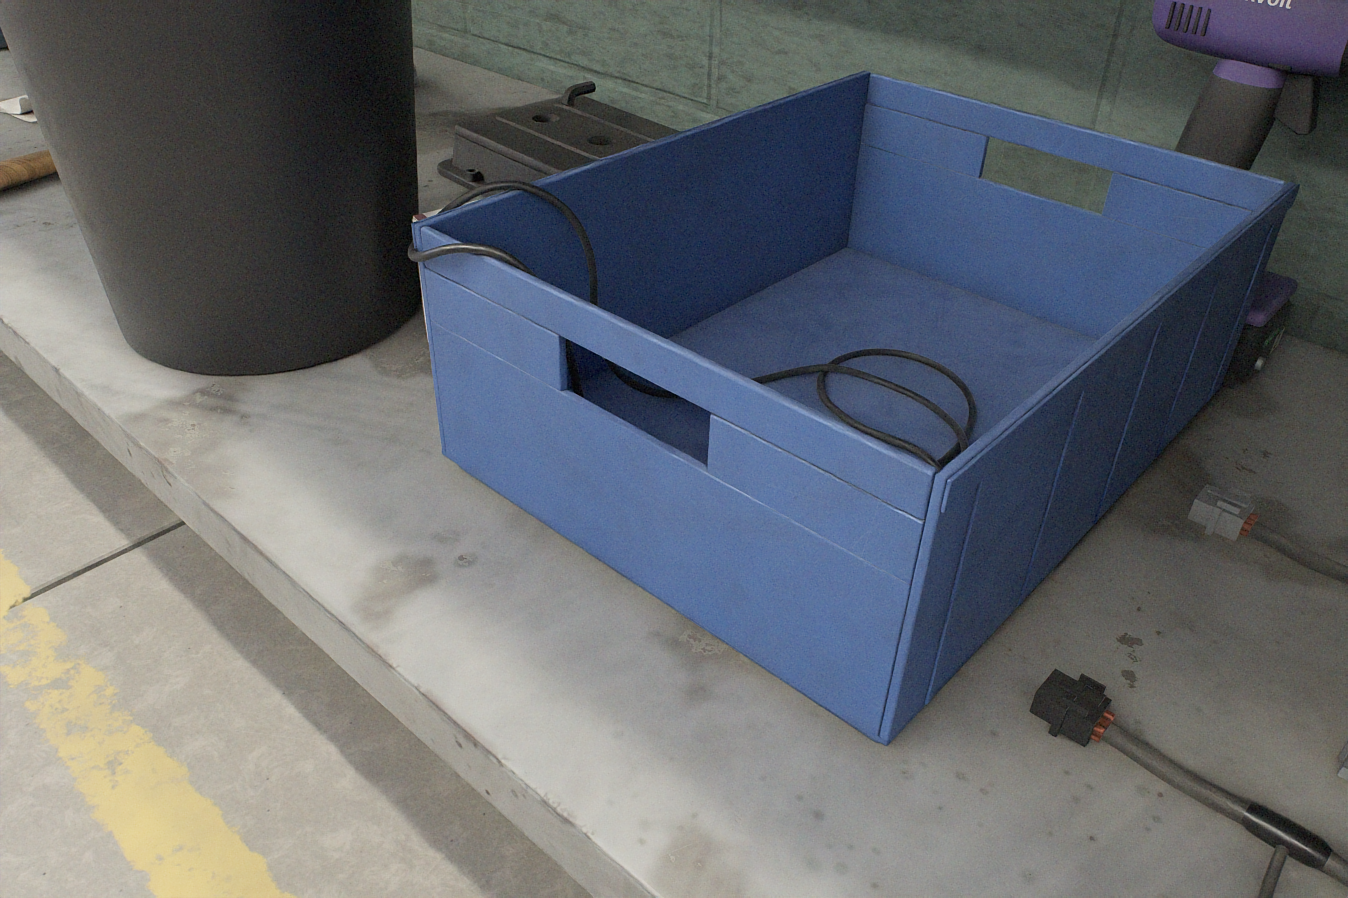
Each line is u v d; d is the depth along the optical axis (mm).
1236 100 641
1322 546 566
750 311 742
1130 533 572
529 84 1216
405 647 490
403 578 528
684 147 639
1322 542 569
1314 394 697
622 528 503
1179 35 642
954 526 383
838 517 399
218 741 663
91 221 631
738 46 1028
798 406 391
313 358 687
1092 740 455
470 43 1305
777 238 756
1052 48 822
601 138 940
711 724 457
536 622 505
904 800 428
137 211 606
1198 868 404
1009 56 849
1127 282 690
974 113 714
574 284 616
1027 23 827
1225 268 547
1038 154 867
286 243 632
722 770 438
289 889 581
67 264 808
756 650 471
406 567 535
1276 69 618
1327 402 689
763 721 460
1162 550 561
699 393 424
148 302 651
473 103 1153
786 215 753
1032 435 403
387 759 655
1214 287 544
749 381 404
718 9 1029
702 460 594
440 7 1314
